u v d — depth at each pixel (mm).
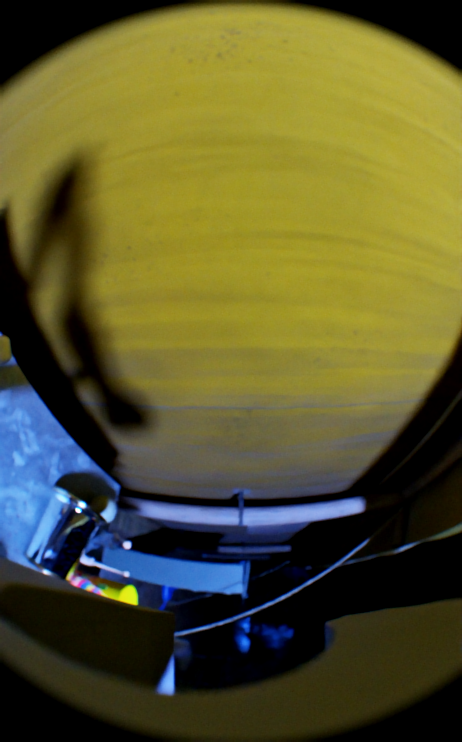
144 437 854
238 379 625
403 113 140
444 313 455
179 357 577
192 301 477
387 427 802
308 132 231
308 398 677
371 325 503
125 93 143
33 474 220
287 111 202
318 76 126
